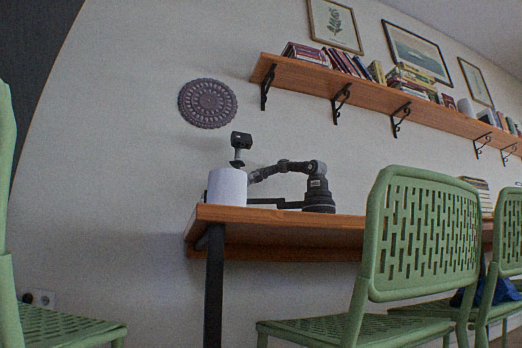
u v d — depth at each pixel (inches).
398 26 86.78
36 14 35.01
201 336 41.10
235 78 59.26
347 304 50.00
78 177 43.36
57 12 41.74
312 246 49.21
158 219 45.44
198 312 42.33
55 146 43.58
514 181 83.13
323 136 61.00
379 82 61.27
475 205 23.15
